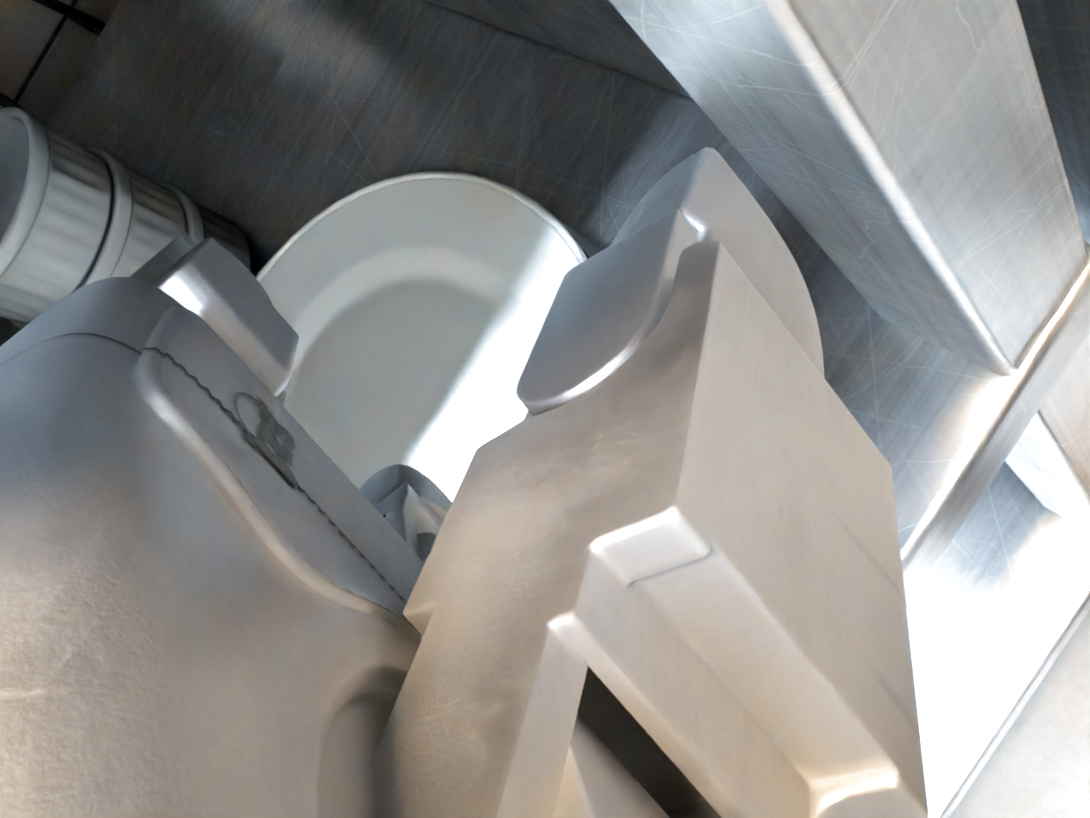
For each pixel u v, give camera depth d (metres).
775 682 0.058
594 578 0.055
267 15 0.513
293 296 0.351
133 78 0.576
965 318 0.215
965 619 0.533
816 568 0.063
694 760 0.054
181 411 0.066
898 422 0.263
